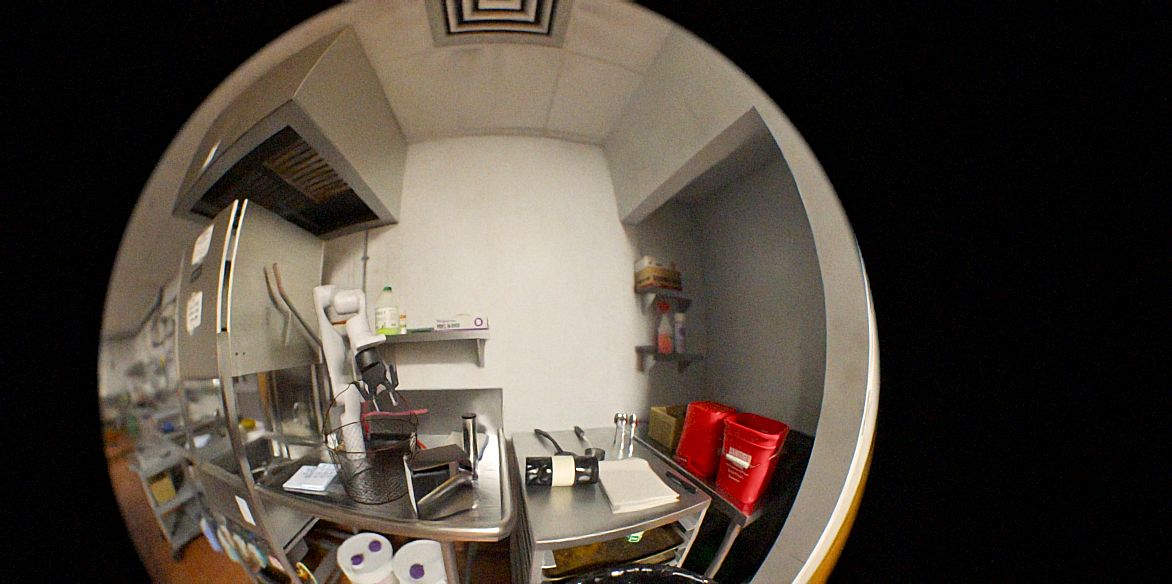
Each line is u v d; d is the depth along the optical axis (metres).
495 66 0.524
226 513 0.550
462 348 1.253
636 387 1.264
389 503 0.655
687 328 1.207
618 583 0.401
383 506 0.636
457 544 1.413
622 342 1.232
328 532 1.202
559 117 0.860
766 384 0.717
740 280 0.832
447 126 0.961
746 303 0.820
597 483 0.615
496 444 1.137
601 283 1.191
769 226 0.497
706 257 1.081
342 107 0.402
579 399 1.278
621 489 0.539
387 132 0.774
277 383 1.093
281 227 0.640
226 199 0.498
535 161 1.093
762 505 0.336
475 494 0.727
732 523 0.401
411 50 0.373
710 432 0.595
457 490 0.621
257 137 0.259
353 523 0.535
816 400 0.370
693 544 0.691
